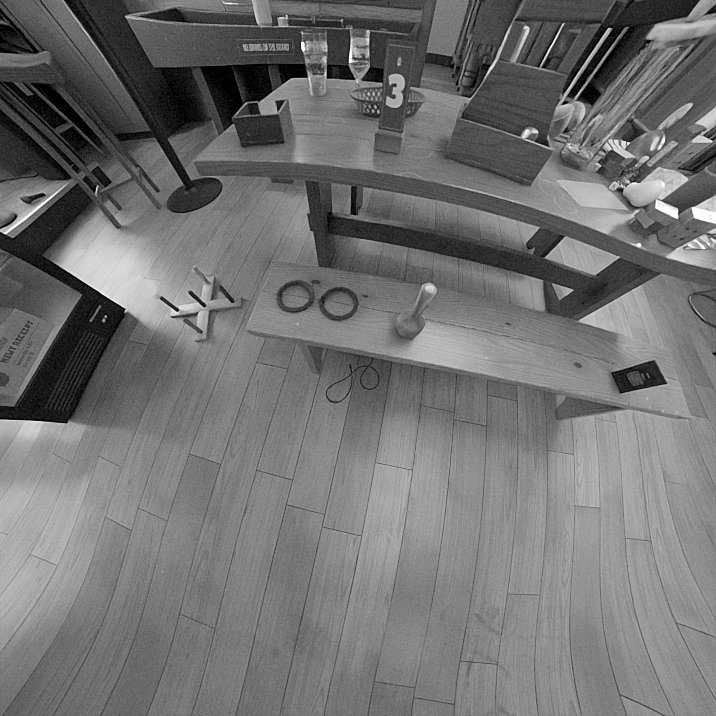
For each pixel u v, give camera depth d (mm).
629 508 833
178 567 754
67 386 885
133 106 1681
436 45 3037
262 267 1271
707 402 1024
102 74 1503
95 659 623
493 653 660
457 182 420
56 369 827
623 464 907
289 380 1037
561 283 940
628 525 807
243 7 1310
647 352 630
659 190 399
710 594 718
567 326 653
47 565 714
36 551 729
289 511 849
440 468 914
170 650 643
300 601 736
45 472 842
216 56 1233
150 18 1229
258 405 994
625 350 630
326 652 670
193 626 679
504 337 631
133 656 629
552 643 663
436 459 927
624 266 766
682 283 1385
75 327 876
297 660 656
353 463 918
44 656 626
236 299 1167
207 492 862
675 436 951
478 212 1503
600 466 907
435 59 3209
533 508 853
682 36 312
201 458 908
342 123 514
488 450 940
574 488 877
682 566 747
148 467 884
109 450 899
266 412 984
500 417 991
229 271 1261
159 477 872
